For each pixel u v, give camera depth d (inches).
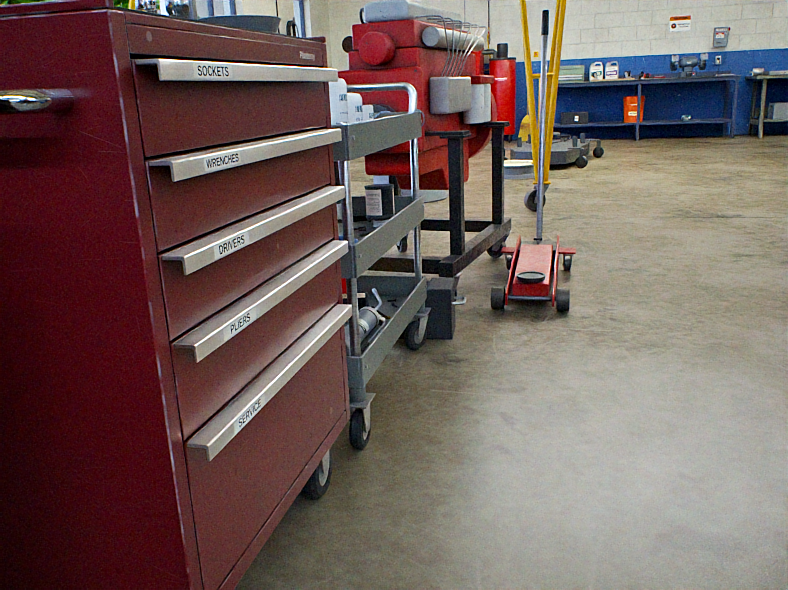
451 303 96.72
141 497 35.39
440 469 64.77
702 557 51.36
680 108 423.43
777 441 67.14
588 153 317.87
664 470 63.00
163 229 33.00
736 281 120.02
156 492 35.07
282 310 46.83
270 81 44.06
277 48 44.95
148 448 34.44
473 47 121.06
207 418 37.49
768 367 84.20
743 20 403.21
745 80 411.24
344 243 55.41
